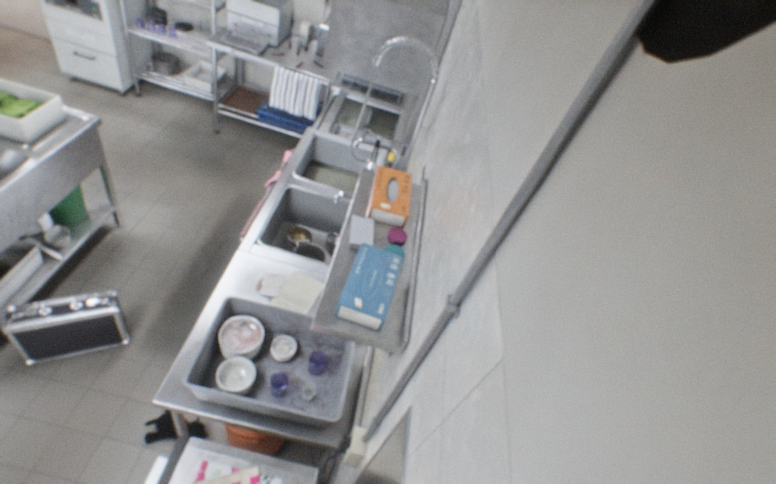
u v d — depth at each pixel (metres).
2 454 1.878
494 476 0.418
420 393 0.780
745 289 0.217
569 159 0.456
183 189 3.268
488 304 0.569
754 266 0.215
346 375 1.487
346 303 1.018
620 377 0.286
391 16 2.248
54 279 2.498
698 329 0.237
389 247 1.237
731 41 0.275
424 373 0.793
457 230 0.861
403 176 1.445
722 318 0.225
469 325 0.620
